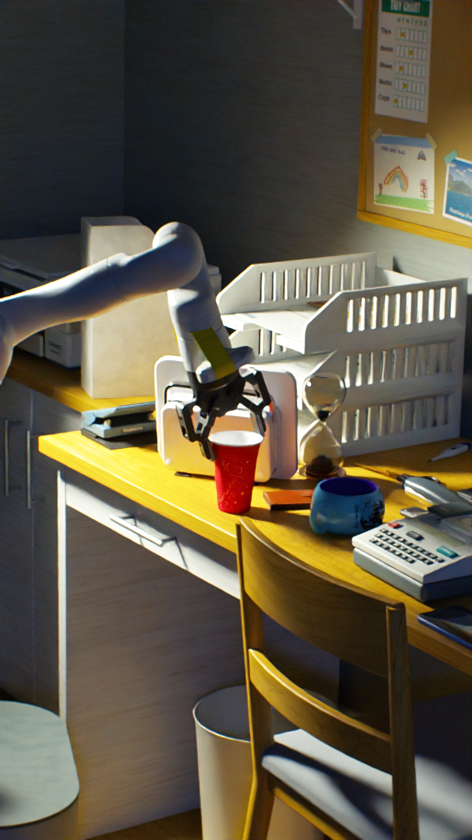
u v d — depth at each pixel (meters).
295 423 3.154
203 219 4.098
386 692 3.795
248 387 3.156
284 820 3.408
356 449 3.337
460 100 3.370
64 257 3.970
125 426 3.364
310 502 2.960
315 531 2.916
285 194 3.847
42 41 4.150
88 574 3.473
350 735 2.615
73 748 3.542
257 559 2.733
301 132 3.777
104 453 3.309
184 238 2.850
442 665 3.641
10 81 4.130
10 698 4.198
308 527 2.973
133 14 4.214
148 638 3.579
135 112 4.261
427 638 2.575
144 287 2.868
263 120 3.874
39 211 4.240
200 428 3.000
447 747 2.909
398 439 3.384
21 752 3.240
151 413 3.402
